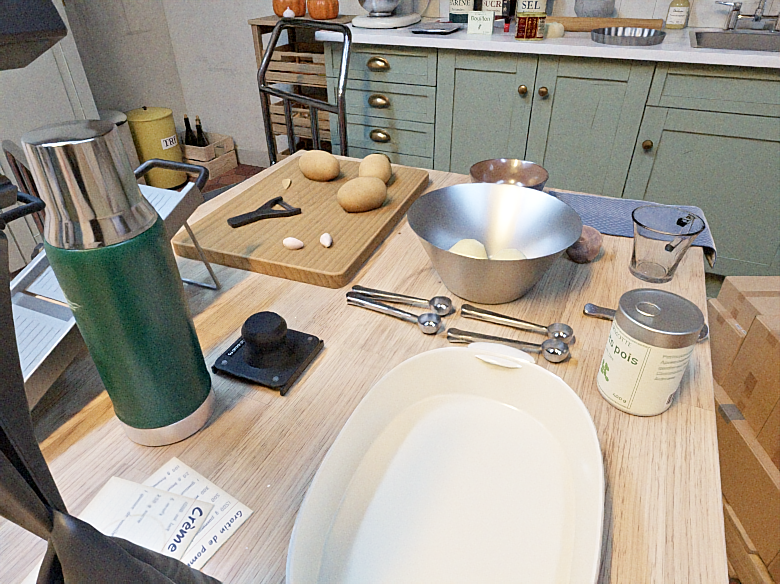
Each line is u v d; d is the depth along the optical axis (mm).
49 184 359
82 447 497
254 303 694
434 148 2133
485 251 737
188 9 2960
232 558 404
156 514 432
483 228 778
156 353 441
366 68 2077
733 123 1638
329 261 733
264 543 414
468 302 689
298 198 919
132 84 2956
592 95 1776
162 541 412
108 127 375
